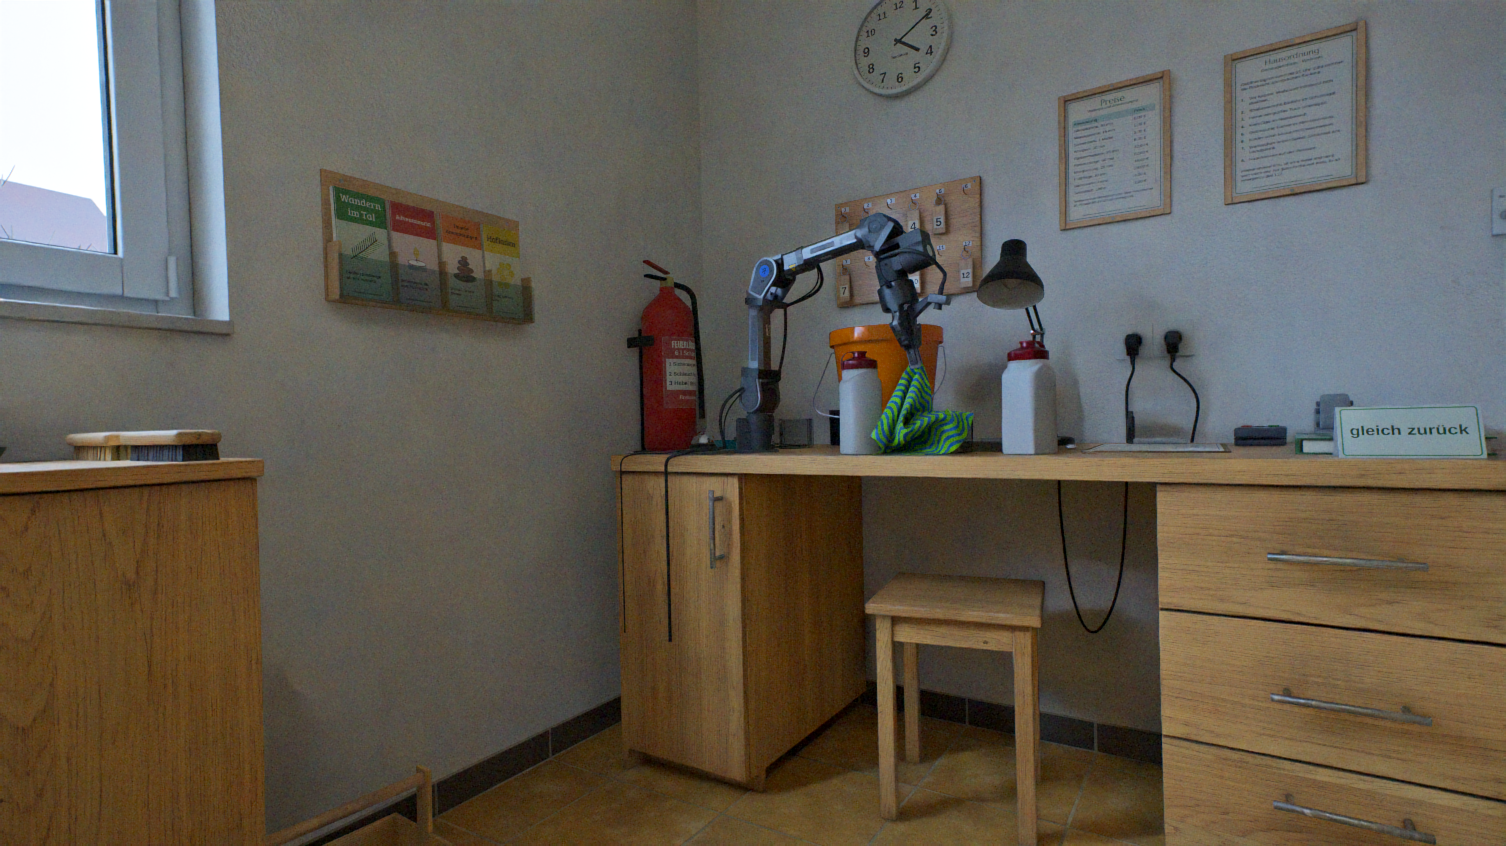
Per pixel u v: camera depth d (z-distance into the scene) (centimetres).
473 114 171.2
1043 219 187.7
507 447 177.7
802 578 183.9
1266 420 164.1
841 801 162.8
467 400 168.6
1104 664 182.7
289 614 136.8
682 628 169.9
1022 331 191.0
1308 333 159.8
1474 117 145.8
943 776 173.1
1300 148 159.6
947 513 202.8
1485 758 98.8
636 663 177.7
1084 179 182.1
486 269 170.4
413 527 157.3
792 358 227.6
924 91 203.4
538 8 187.8
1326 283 158.1
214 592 89.9
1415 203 150.4
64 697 78.8
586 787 171.9
